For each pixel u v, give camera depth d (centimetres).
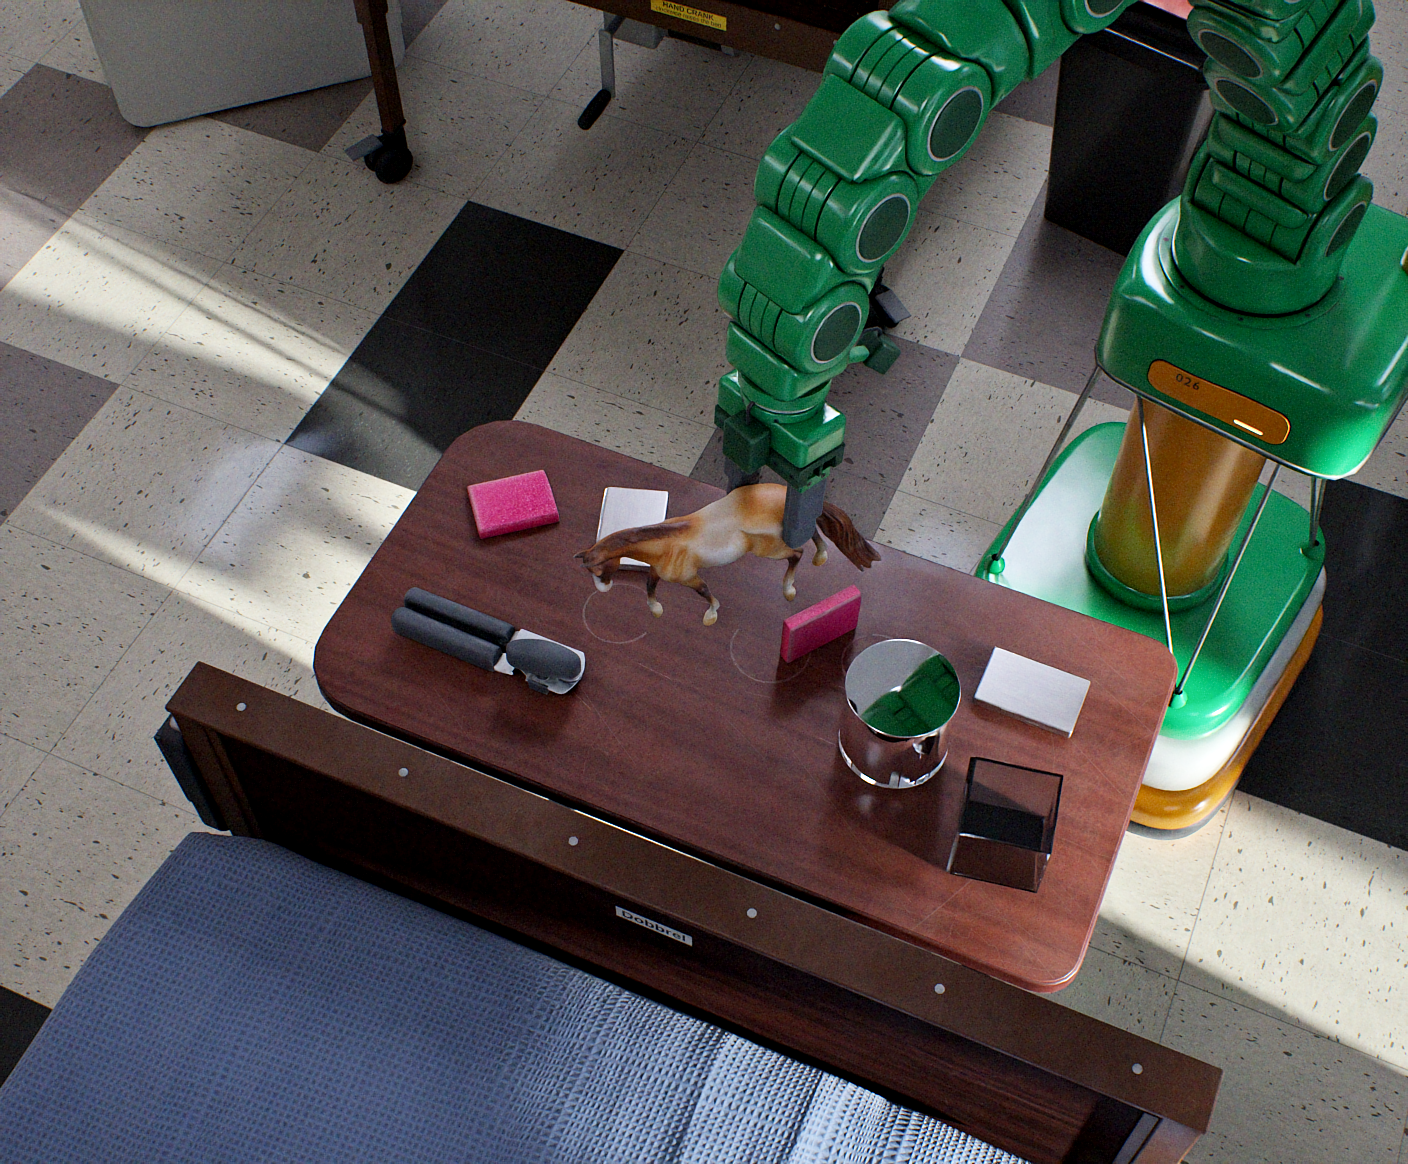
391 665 158.9
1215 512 203.5
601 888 138.3
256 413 270.7
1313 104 144.7
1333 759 237.3
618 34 263.9
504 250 292.1
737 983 144.8
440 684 157.8
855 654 160.2
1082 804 151.5
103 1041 142.3
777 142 114.9
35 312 282.6
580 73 318.9
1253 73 138.9
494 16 328.2
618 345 280.0
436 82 317.0
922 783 152.2
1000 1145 149.1
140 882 224.6
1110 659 160.2
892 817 150.5
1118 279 176.5
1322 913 224.1
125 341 279.2
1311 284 167.7
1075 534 226.8
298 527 258.0
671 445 268.0
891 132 110.7
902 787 151.7
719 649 160.3
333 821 154.4
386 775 143.5
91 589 251.1
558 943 155.1
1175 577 214.1
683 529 135.1
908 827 150.0
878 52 111.9
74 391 272.9
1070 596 221.1
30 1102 139.3
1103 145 276.9
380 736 145.6
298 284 287.0
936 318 284.3
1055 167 287.1
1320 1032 214.9
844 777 152.8
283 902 149.6
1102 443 235.8
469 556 166.1
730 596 163.8
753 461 127.4
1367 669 245.8
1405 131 312.4
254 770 152.5
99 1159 136.8
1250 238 166.7
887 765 148.6
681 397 273.7
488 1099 140.0
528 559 166.0
